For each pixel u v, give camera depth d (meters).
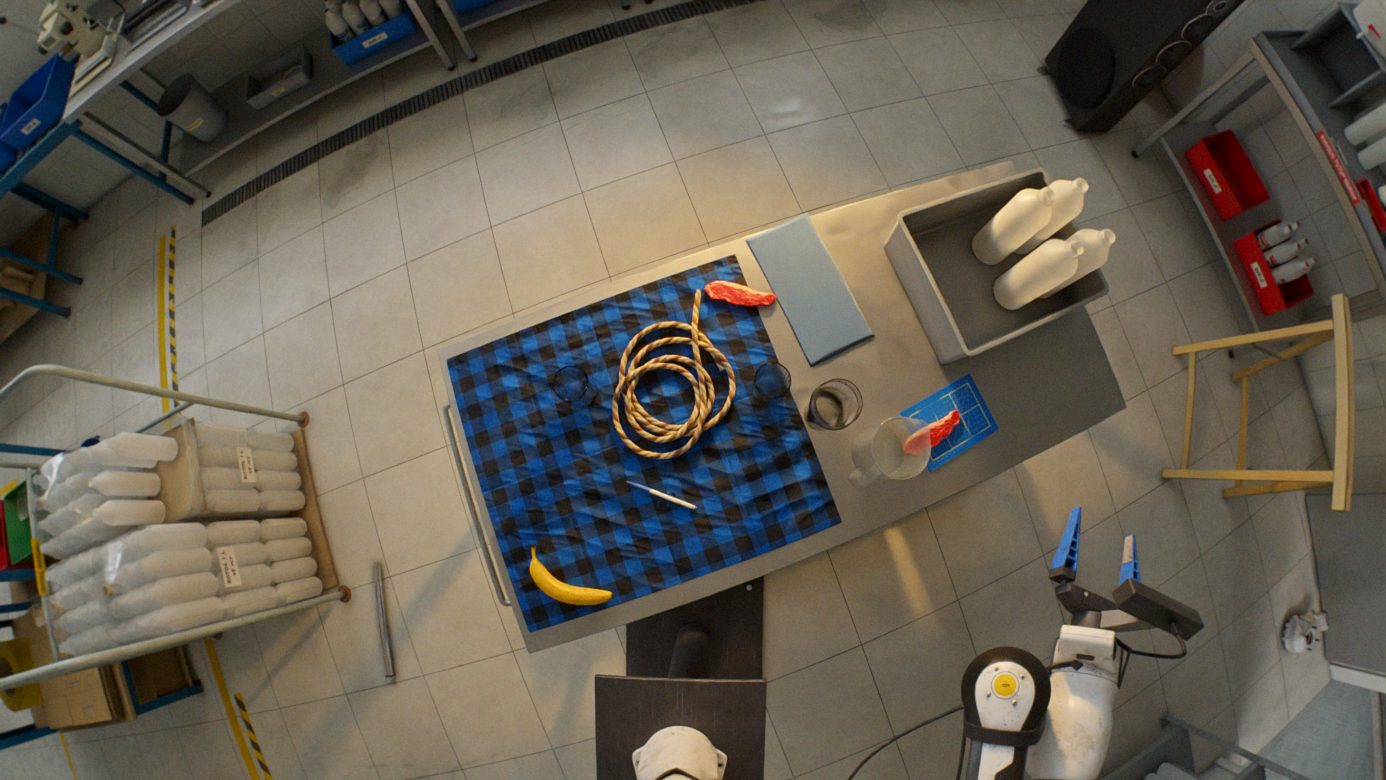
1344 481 1.122
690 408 1.011
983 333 1.041
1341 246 1.549
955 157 2.075
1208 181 1.833
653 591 0.952
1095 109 1.936
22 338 1.908
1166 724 1.652
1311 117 1.193
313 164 2.062
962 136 2.096
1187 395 1.819
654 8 2.205
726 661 1.717
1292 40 1.290
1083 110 2.013
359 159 2.061
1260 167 1.830
